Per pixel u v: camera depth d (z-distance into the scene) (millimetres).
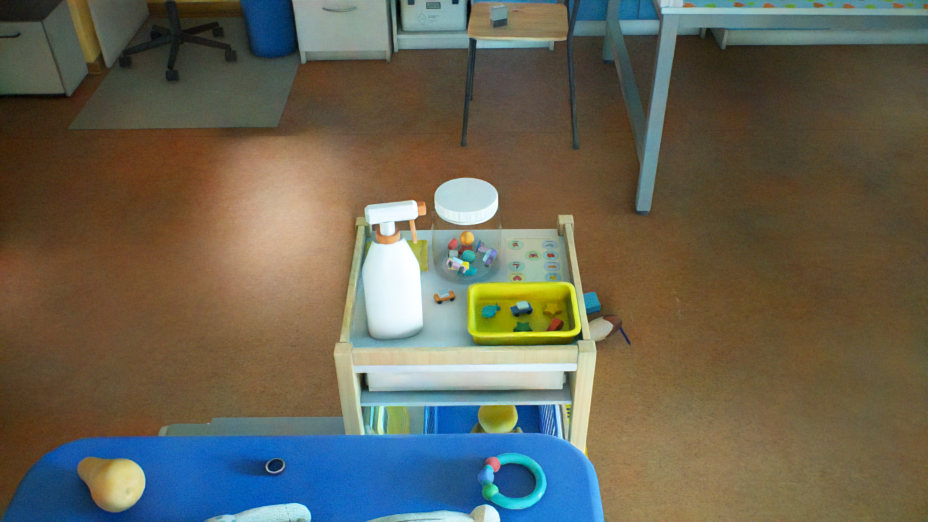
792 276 2754
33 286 2754
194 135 3513
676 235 2935
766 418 2285
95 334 2572
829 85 3807
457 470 1180
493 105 3689
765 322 2583
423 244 1572
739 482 2122
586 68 3965
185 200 3136
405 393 1434
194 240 2942
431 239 1600
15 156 3398
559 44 4177
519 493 1149
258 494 1151
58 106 3727
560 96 3748
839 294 2682
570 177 3231
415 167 3299
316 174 3267
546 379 1410
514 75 3915
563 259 1549
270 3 3912
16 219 3053
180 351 2511
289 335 2560
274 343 2534
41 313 2650
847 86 3798
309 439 1226
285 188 3192
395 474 1175
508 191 3160
